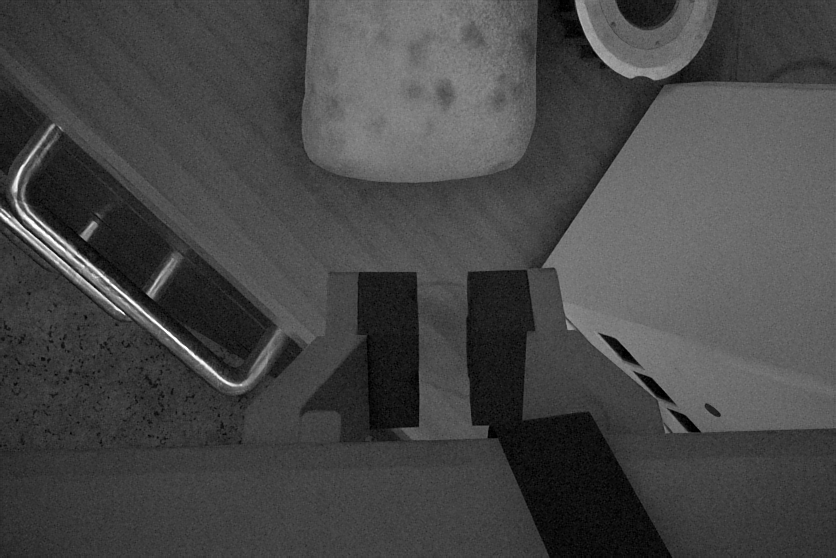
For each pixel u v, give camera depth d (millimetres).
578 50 468
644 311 408
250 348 784
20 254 1105
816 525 161
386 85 395
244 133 414
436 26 396
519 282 213
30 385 1121
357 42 394
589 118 473
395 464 168
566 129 469
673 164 447
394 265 444
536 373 205
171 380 1179
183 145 405
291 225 425
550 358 199
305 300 430
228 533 159
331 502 163
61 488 164
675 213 428
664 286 409
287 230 424
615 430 185
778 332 359
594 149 476
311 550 158
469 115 409
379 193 438
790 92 423
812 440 173
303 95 422
